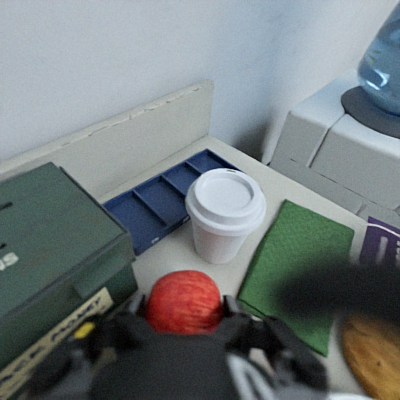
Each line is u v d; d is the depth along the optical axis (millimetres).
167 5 308
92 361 148
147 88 354
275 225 337
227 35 417
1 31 218
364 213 462
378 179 415
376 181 419
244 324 152
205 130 476
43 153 268
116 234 193
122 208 346
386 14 1052
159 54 338
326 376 114
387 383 221
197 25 359
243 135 675
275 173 420
